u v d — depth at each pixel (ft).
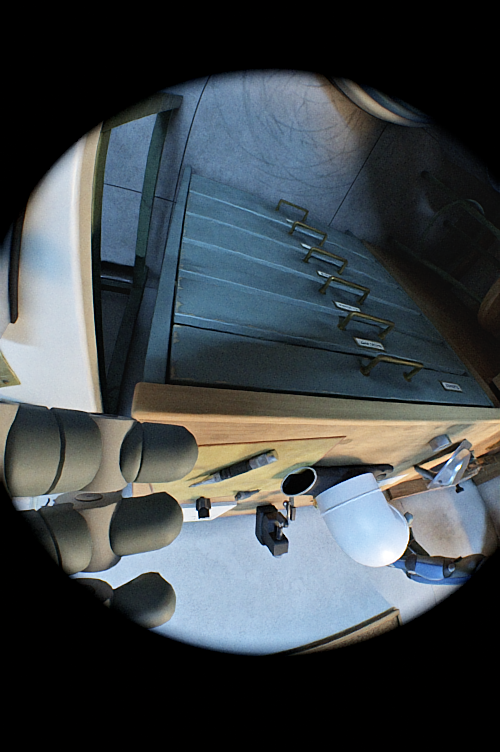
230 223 1.814
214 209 1.886
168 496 0.350
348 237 3.106
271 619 1.568
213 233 1.585
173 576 1.542
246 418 0.711
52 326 0.434
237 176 2.706
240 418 0.704
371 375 1.250
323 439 0.942
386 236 3.617
